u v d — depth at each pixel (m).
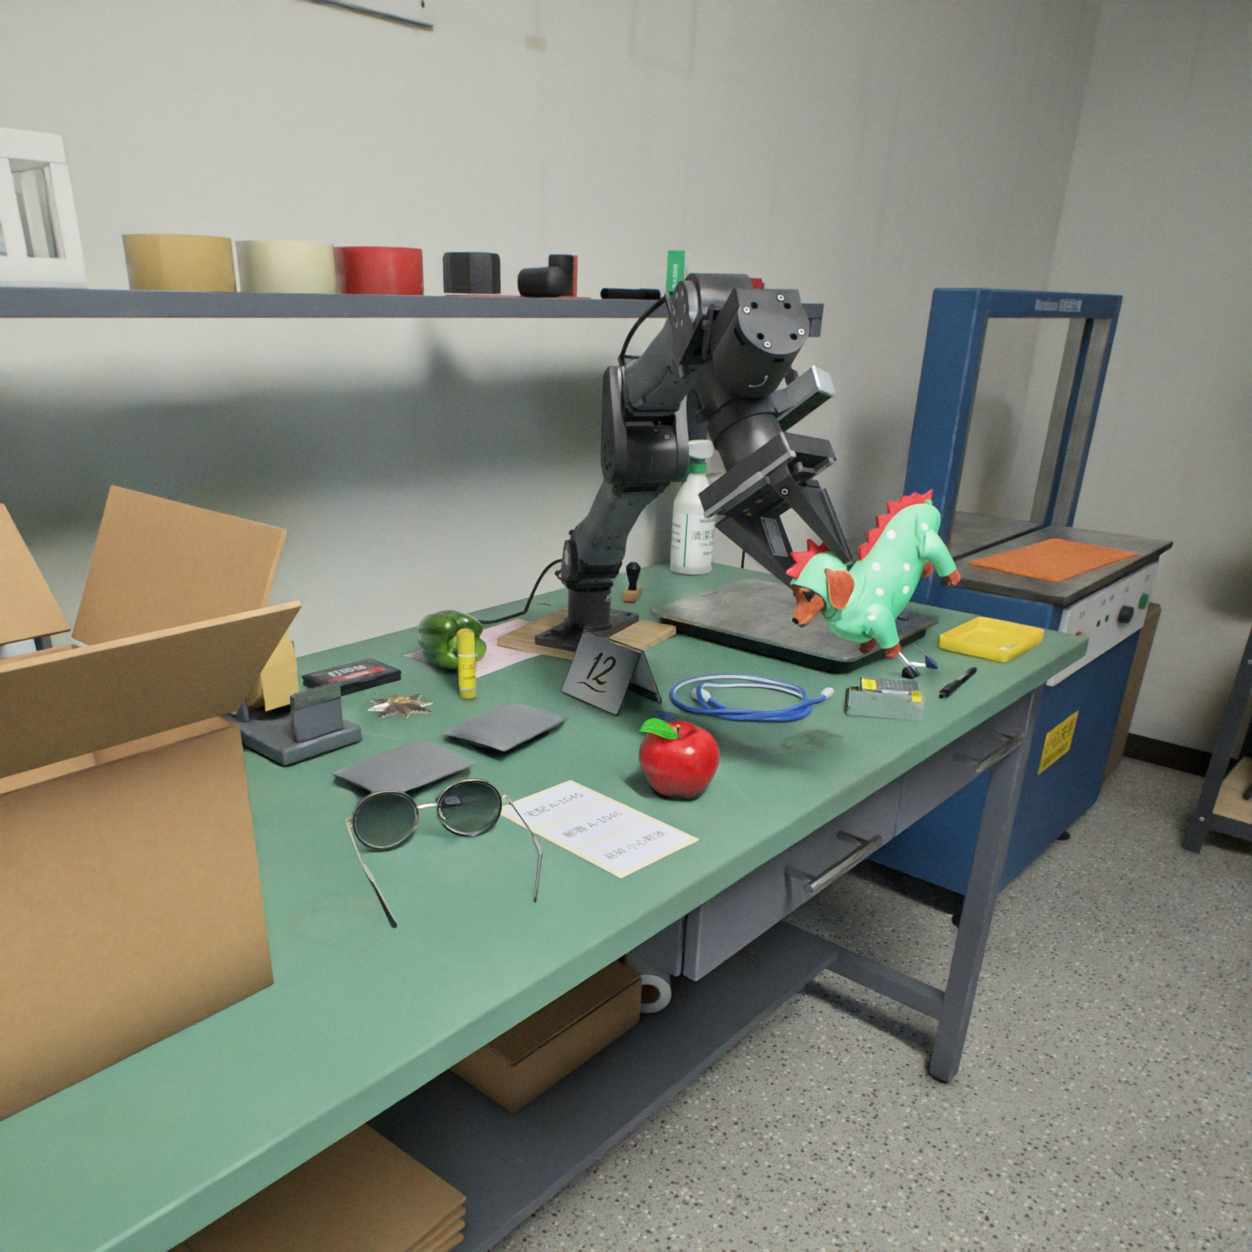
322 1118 0.611
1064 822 2.530
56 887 0.581
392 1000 0.709
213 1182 0.563
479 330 1.529
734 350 0.821
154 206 1.144
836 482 2.442
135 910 0.623
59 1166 0.569
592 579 1.408
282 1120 0.604
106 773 0.583
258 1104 0.615
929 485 1.997
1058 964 2.216
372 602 1.533
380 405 1.440
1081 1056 1.943
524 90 1.460
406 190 1.369
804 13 1.854
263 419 1.316
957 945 1.754
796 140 1.946
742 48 1.763
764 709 1.231
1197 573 2.972
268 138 1.214
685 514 1.796
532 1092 1.542
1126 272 2.865
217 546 0.668
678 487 1.998
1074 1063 1.925
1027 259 2.852
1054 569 2.116
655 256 1.758
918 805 1.313
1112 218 2.849
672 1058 1.640
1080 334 2.408
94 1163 0.572
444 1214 1.315
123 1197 0.550
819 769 1.073
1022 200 2.721
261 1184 0.590
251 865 0.677
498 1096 1.533
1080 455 2.486
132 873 0.614
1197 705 3.077
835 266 2.169
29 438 1.120
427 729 1.159
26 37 1.010
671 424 1.174
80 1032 0.620
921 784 1.299
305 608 1.449
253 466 1.326
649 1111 1.549
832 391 0.925
